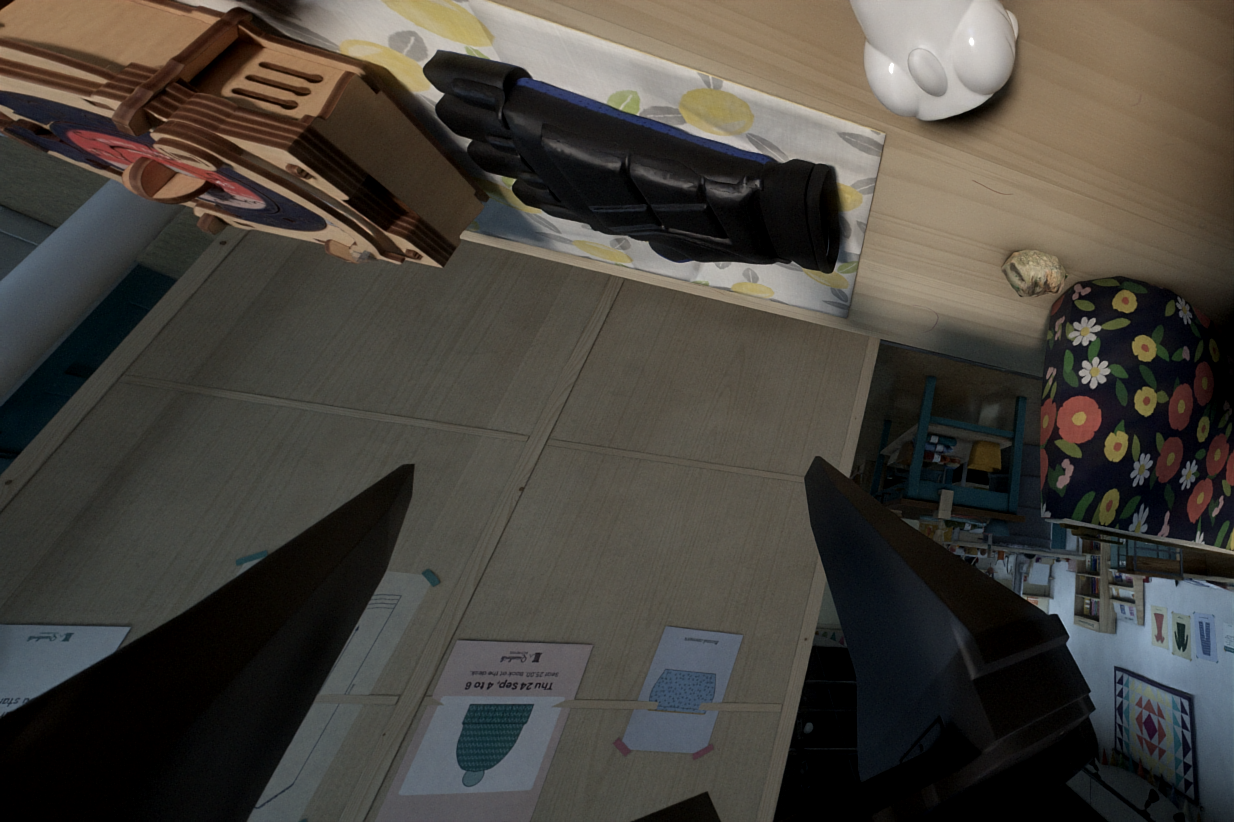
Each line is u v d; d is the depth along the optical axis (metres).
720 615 1.495
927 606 0.113
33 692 1.038
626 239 0.302
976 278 0.301
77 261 1.170
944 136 0.200
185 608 1.146
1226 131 0.183
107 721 0.053
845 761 8.060
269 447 1.281
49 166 1.924
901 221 0.256
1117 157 0.200
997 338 0.381
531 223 0.297
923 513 3.240
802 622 1.561
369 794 1.146
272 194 0.201
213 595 0.067
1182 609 6.849
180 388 1.260
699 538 1.542
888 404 3.854
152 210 1.259
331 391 1.359
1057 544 9.950
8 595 1.068
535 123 0.186
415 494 1.348
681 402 1.653
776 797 1.396
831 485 0.142
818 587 1.608
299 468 1.288
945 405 3.697
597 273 1.697
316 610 0.074
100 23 0.167
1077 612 8.664
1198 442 0.282
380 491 0.092
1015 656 0.106
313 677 0.079
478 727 1.242
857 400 1.861
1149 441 0.254
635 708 1.356
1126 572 5.650
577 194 0.217
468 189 0.252
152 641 0.061
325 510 1.278
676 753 1.356
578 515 1.456
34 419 2.584
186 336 1.297
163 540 1.168
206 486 1.221
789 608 1.563
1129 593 7.756
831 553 0.140
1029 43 0.160
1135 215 0.232
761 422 1.719
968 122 0.192
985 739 0.096
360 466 1.329
